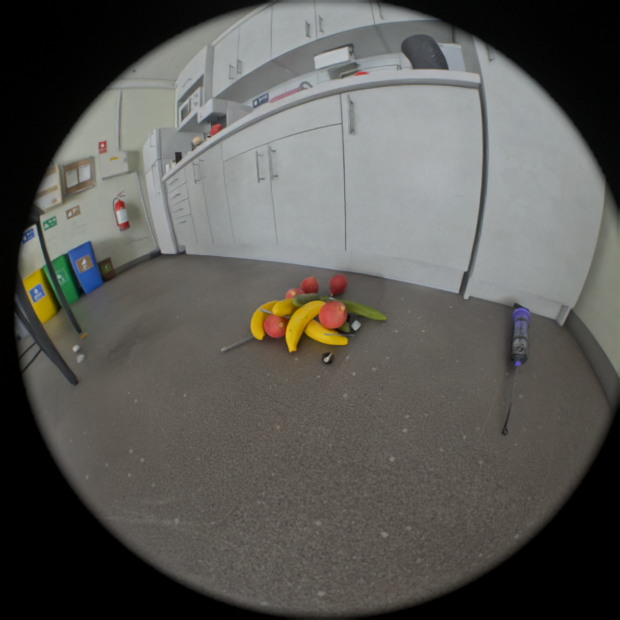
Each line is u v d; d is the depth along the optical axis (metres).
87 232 1.137
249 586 0.074
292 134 0.660
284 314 0.509
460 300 0.677
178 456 0.240
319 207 0.797
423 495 0.192
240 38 0.479
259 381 0.414
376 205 0.680
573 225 0.291
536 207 0.365
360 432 0.305
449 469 0.217
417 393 0.363
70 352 0.424
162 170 1.246
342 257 0.940
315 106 0.549
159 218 1.558
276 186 0.838
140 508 0.127
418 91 0.366
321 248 0.898
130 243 1.722
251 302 0.734
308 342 0.525
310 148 0.667
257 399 0.372
